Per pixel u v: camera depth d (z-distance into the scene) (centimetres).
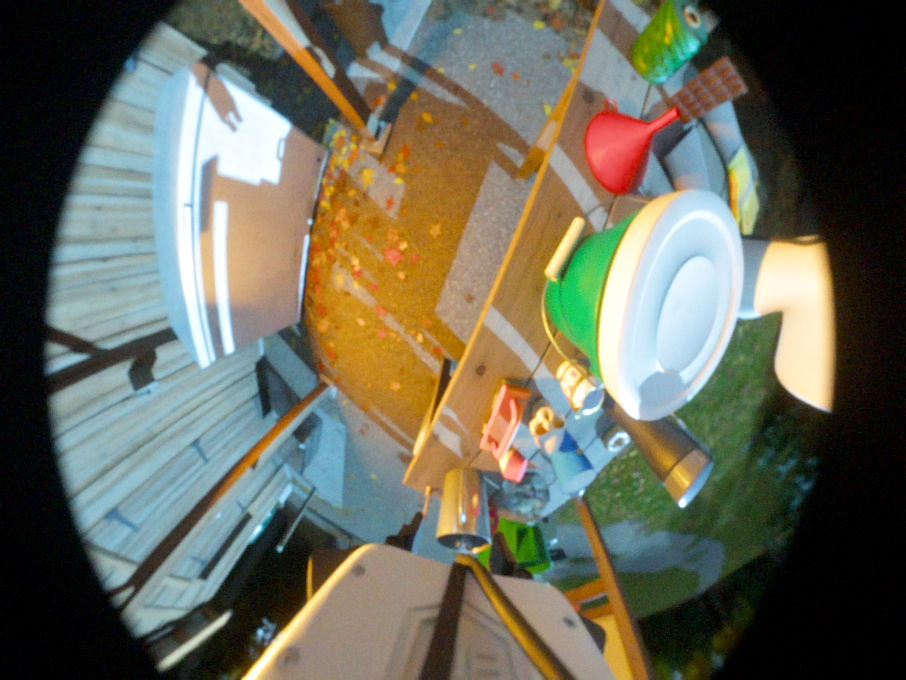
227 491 50.2
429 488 50.8
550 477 43.4
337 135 80.6
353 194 94.3
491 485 47.2
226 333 65.5
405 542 8.5
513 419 28.5
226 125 28.3
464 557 5.8
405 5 41.4
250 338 83.3
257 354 146.9
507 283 28.8
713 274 6.7
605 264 12.2
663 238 7.3
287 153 59.7
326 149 84.3
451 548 35.2
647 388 11.5
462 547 36.0
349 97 47.0
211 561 87.4
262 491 184.0
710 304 7.5
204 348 53.7
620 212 20.6
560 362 31.8
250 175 48.5
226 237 50.4
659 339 9.9
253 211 58.4
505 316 30.7
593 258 15.2
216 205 40.2
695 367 9.6
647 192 17.8
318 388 136.4
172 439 61.5
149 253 34.0
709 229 5.8
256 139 42.1
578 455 29.5
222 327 62.3
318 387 137.2
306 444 148.3
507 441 29.4
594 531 81.8
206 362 56.0
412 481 51.6
